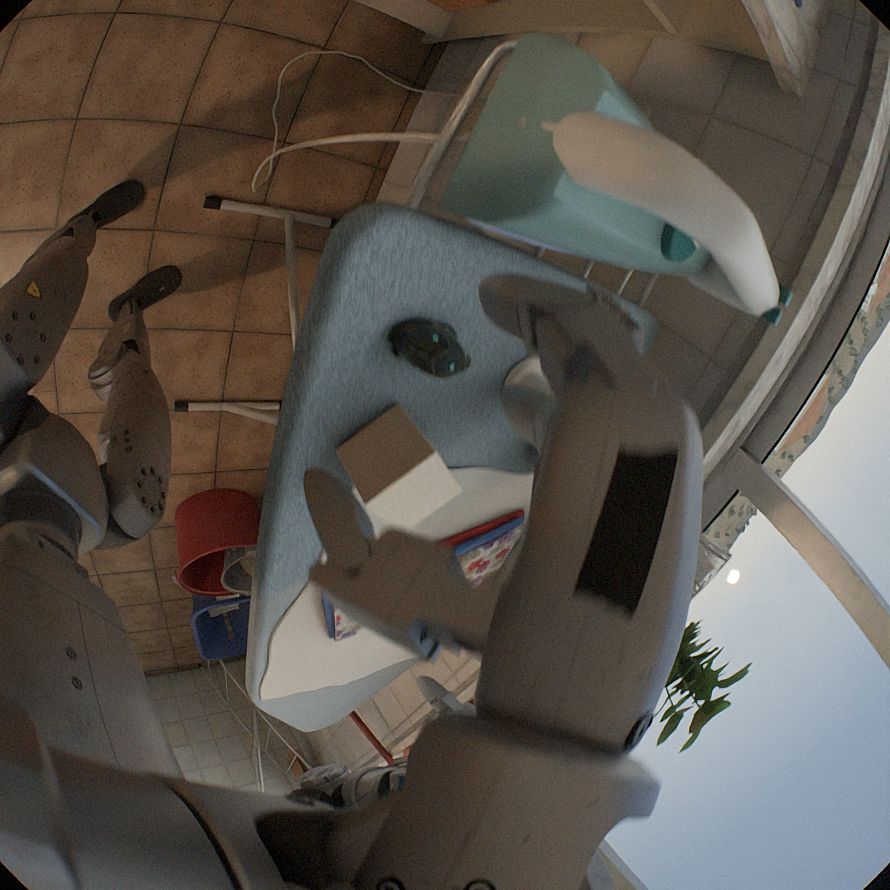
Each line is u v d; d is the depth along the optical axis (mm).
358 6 562
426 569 106
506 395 199
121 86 438
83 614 201
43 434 246
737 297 234
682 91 372
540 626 71
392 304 221
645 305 480
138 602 1401
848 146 219
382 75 722
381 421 268
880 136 186
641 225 194
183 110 564
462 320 255
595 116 130
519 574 78
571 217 172
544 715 63
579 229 182
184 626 1671
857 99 180
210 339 975
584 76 124
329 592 107
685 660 462
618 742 60
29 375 235
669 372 465
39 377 252
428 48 714
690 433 80
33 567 174
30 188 447
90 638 193
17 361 218
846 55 162
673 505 70
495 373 305
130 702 193
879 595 317
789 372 397
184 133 603
